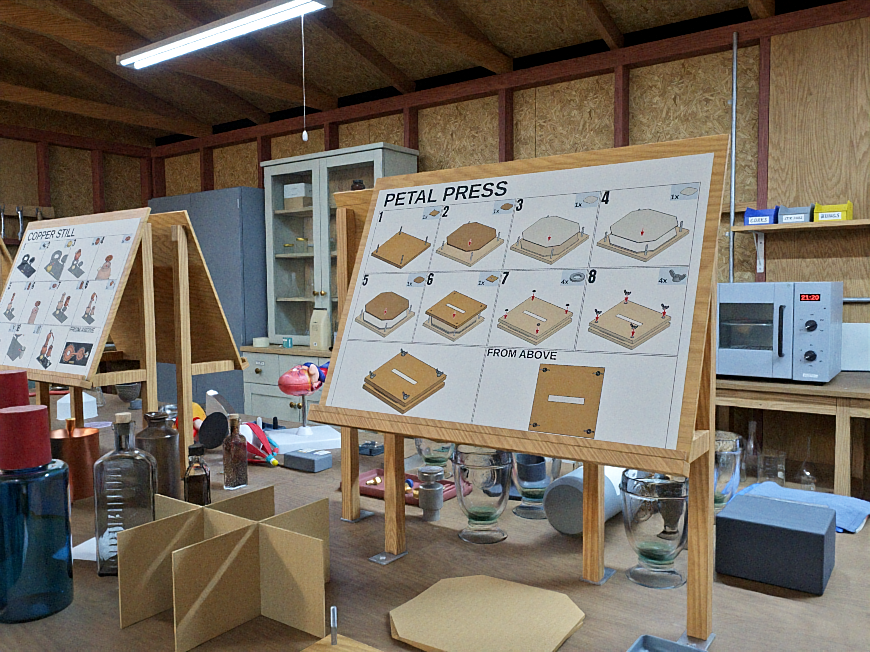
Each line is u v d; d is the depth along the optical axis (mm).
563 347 708
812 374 2329
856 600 811
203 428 1413
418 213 880
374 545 998
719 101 3058
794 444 2882
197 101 4721
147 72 4420
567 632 727
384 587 859
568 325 713
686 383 630
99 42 3128
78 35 3052
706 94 3087
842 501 1094
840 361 2555
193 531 831
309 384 1608
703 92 3094
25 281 1432
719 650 704
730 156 3045
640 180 721
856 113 2690
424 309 825
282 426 1787
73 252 1357
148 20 3820
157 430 1186
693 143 702
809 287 2320
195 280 1383
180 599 705
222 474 1384
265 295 4298
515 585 842
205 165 5027
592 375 681
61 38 3007
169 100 4773
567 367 699
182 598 707
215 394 1684
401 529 960
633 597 825
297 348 3946
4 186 4633
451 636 722
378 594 840
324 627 735
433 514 1097
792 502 933
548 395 700
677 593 834
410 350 817
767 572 853
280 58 4000
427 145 3974
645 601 814
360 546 995
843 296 2750
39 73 4673
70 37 3025
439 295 819
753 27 2881
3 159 4623
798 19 2785
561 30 3342
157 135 5424
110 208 5221
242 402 4203
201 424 1420
